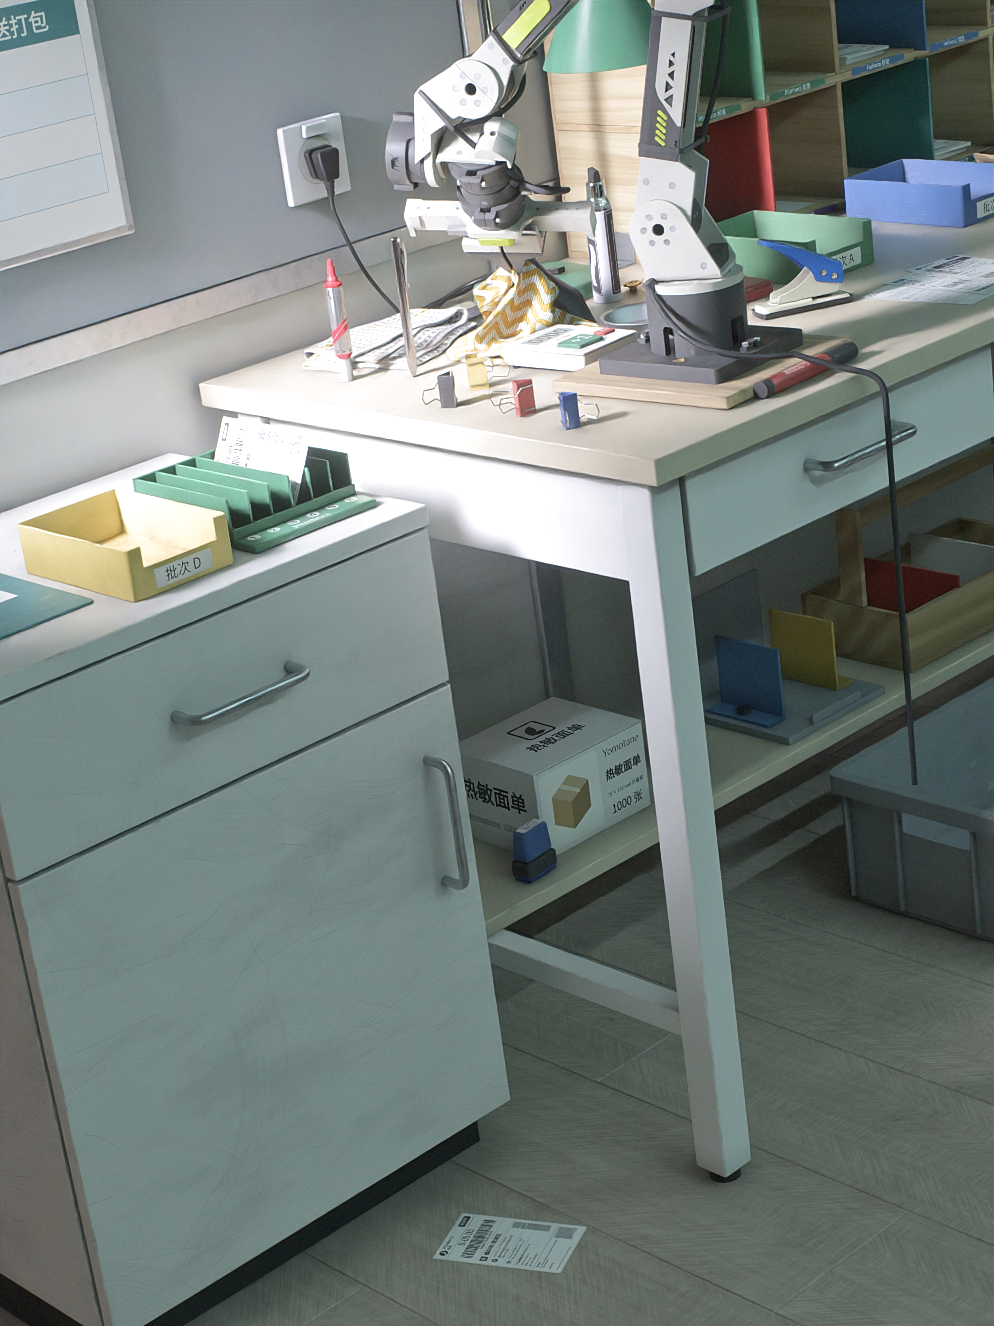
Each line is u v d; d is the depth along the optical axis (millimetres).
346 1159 2454
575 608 3130
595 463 2259
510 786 2784
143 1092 2265
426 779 2436
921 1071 2668
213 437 2702
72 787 2152
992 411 2573
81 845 2169
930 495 3584
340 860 2378
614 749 2830
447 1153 2621
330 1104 2426
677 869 2399
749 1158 2526
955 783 3145
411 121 2432
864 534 3497
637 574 2299
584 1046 2805
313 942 2373
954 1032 2733
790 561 3399
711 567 2320
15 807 2116
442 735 2440
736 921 3033
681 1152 2583
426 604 2394
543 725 2872
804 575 3424
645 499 2258
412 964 2467
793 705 3079
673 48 2305
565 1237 2469
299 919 2356
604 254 2738
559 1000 2909
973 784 3172
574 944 3031
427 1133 2524
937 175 3013
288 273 2725
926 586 3233
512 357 2541
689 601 2314
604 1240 2457
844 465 2370
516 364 2542
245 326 2705
